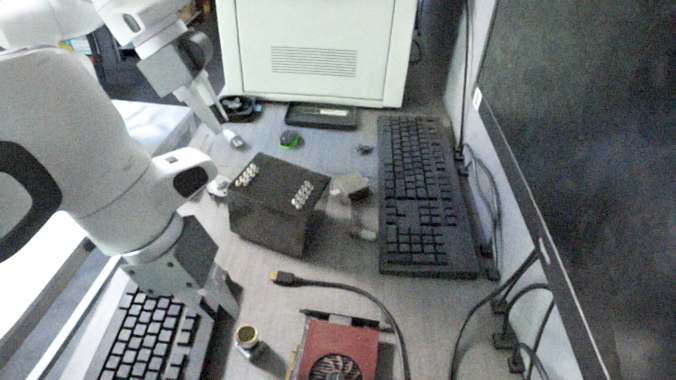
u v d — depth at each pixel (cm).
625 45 19.6
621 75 19.9
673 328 15.3
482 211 67.6
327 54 85.9
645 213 17.6
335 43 84.1
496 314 52.6
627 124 19.3
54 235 71.9
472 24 78.4
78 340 137.3
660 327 16.0
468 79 80.2
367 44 83.8
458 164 79.7
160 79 43.1
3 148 22.6
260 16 80.7
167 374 41.3
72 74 25.2
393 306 53.6
